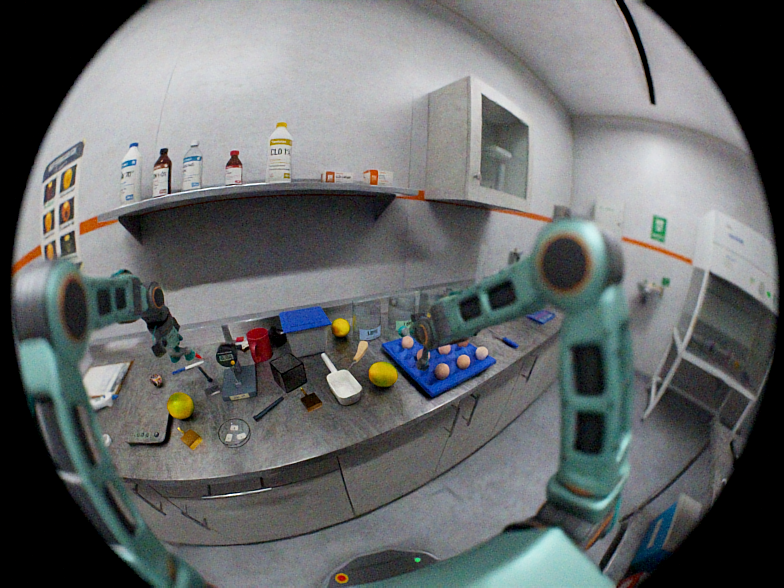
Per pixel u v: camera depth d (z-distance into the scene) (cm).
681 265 110.0
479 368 70.6
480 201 94.6
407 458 70.0
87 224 31.0
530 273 23.4
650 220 136.4
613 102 107.6
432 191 107.6
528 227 177.1
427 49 80.9
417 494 97.1
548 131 158.2
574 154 196.0
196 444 34.0
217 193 51.0
